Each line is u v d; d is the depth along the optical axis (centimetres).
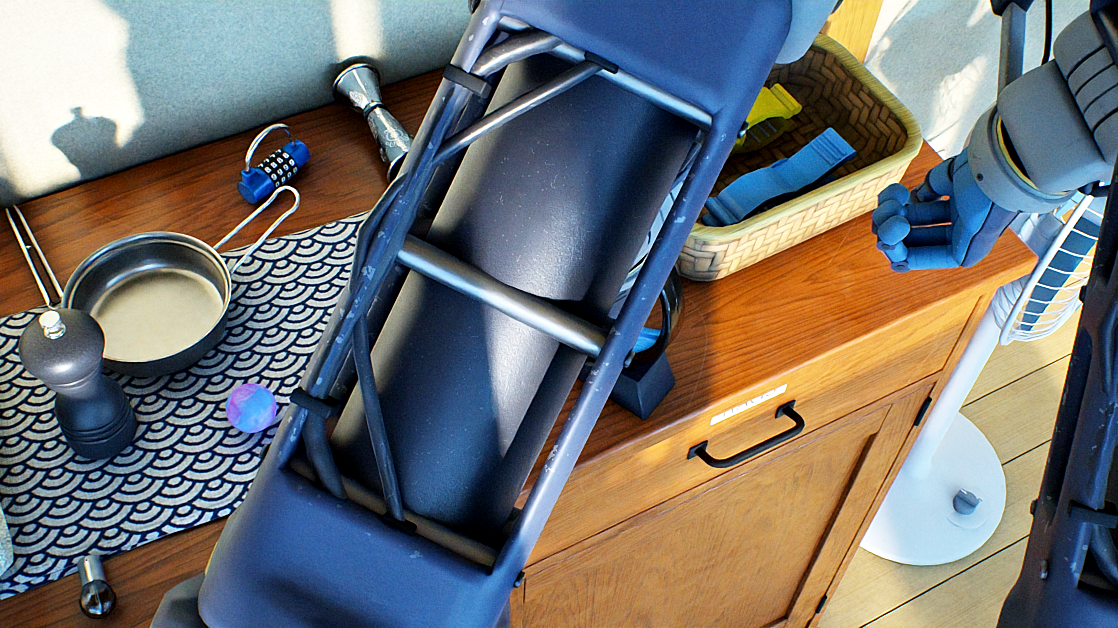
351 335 33.4
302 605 33.1
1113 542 32.3
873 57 151.2
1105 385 31.4
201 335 96.1
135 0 95.1
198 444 90.4
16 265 99.6
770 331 99.4
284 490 33.3
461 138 32.8
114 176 105.7
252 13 101.3
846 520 140.1
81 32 94.8
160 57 100.1
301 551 33.3
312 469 34.1
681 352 97.8
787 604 157.3
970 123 176.0
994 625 174.8
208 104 106.0
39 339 80.0
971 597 177.1
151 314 97.0
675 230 32.5
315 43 106.9
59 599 83.1
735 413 101.7
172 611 34.9
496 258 33.5
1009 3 68.6
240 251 101.4
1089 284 36.2
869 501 139.0
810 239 105.5
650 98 32.9
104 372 93.7
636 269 73.4
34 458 88.9
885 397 116.7
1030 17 162.5
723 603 143.1
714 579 134.7
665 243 32.5
